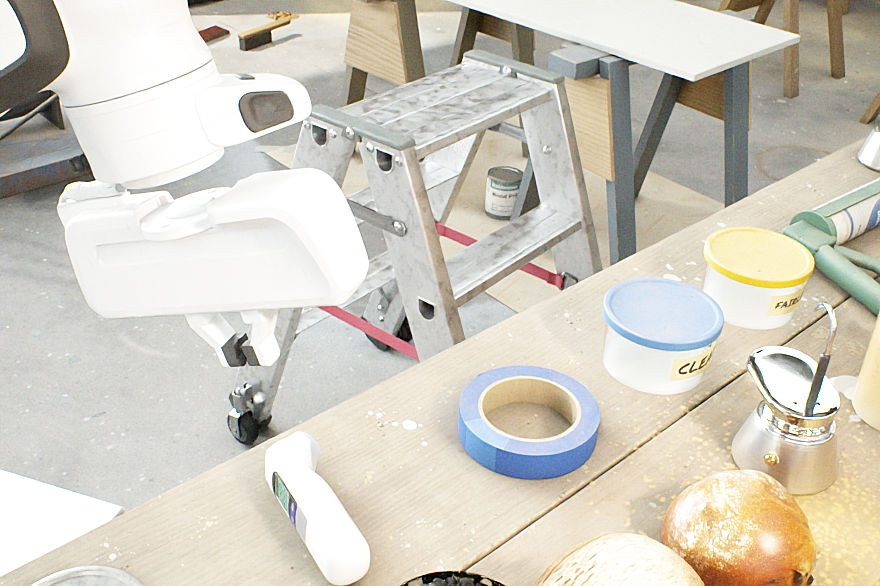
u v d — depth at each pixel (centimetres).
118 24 48.9
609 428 77.7
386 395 79.9
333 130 142.9
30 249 255.4
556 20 235.6
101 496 180.1
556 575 52.7
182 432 196.4
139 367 214.1
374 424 76.7
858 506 71.2
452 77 164.9
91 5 48.0
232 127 53.6
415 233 140.8
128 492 181.3
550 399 79.0
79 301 235.3
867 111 360.3
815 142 344.3
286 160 308.7
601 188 301.9
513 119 347.3
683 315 81.5
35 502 75.9
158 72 50.4
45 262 250.1
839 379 84.7
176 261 57.8
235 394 187.7
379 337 162.4
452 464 73.2
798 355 75.9
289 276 55.3
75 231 59.5
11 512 74.9
